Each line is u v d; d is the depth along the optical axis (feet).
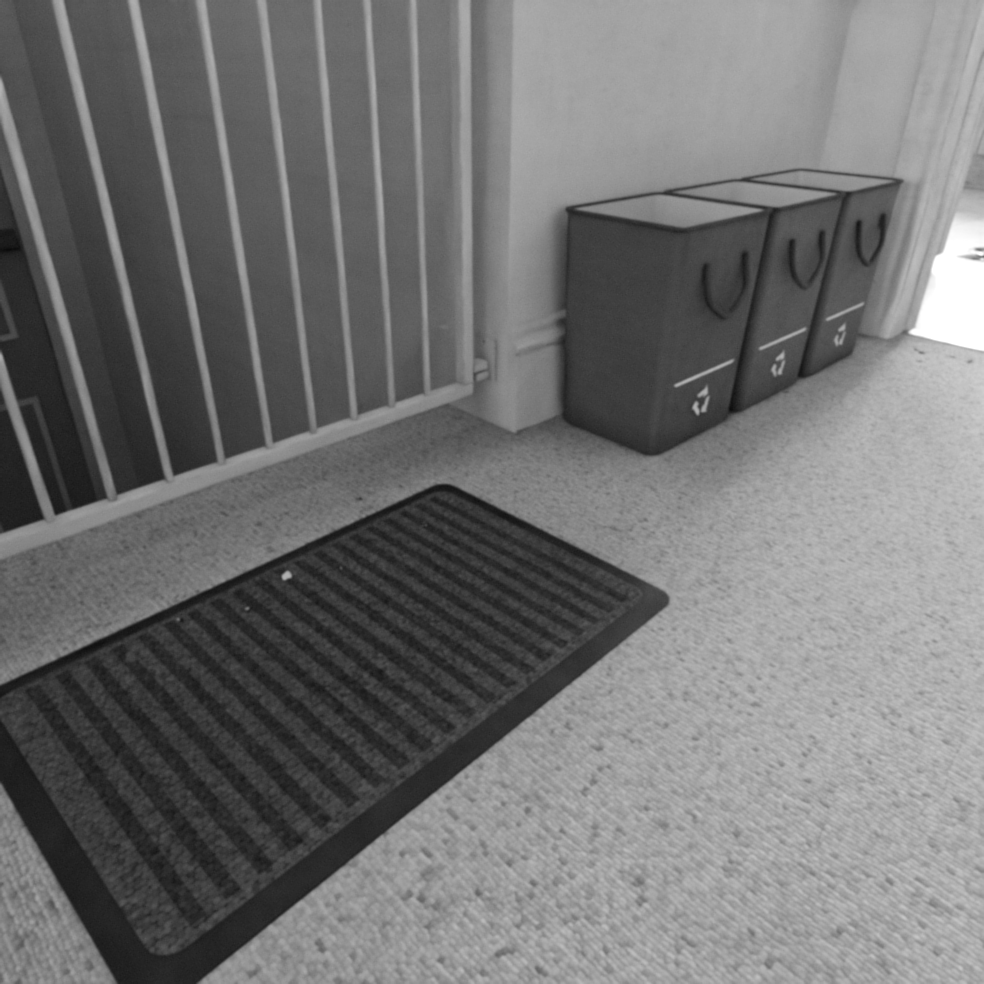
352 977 1.618
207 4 5.244
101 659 2.419
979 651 2.541
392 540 3.031
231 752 2.103
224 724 2.188
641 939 1.696
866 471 3.652
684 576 2.891
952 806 2.009
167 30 5.754
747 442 3.914
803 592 2.813
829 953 1.674
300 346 3.128
